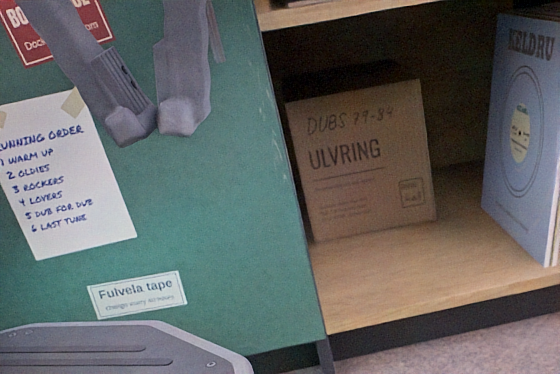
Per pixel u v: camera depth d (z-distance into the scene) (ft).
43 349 2.019
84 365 1.898
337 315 3.279
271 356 3.430
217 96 2.635
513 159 3.692
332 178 3.970
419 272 3.566
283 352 3.431
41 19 1.064
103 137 2.630
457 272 3.497
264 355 3.420
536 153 3.390
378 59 4.735
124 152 2.668
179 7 1.054
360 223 4.117
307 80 4.302
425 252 3.783
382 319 3.270
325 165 3.930
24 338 2.118
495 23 4.763
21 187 2.657
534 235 3.481
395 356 3.467
